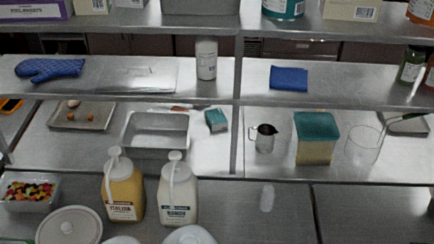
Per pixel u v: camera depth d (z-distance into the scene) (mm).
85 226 1450
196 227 1406
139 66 1626
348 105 1520
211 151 1926
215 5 1360
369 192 1743
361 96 1555
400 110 1524
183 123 2014
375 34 1318
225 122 2017
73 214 1493
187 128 2025
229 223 1615
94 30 1348
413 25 1381
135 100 1547
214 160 1881
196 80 1619
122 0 1426
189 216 1528
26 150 1913
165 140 1977
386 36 1316
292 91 1572
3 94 1550
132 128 1994
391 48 3541
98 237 1433
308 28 1336
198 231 1391
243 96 1542
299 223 1618
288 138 2003
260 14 1411
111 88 1558
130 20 1364
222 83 1606
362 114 2157
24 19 1361
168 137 1994
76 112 2135
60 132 2015
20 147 1928
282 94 1556
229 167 1786
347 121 2110
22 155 1887
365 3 1339
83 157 1884
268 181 1814
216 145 1958
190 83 1603
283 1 1330
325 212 1660
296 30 1324
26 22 1357
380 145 1860
